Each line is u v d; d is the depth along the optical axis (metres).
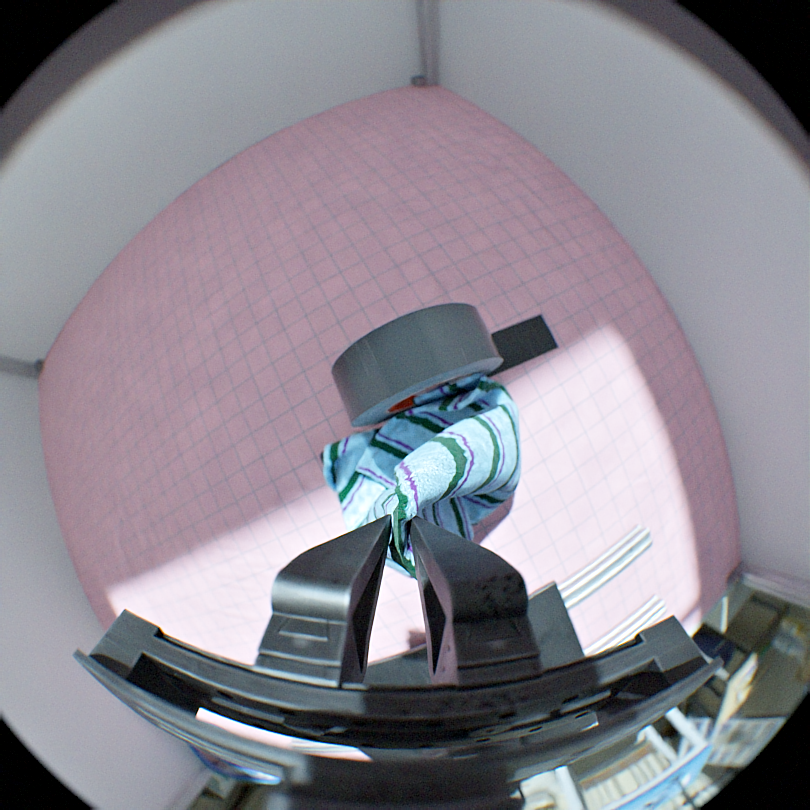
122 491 0.375
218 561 0.348
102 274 0.441
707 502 0.286
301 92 0.347
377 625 0.322
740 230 0.131
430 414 0.311
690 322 0.293
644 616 0.259
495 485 0.215
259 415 0.360
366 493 0.326
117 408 0.391
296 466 0.349
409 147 0.385
